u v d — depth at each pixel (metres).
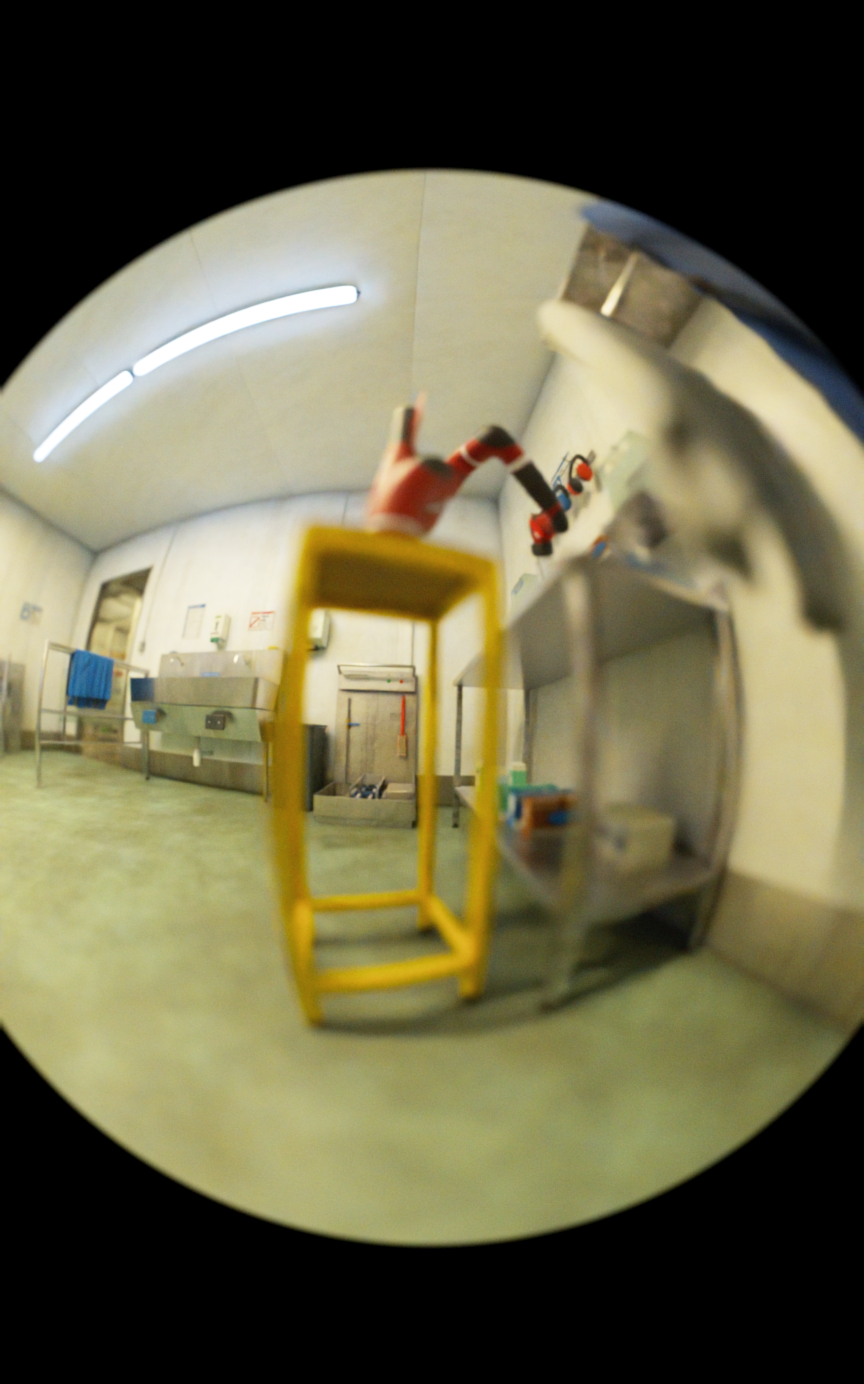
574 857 0.403
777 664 0.337
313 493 2.336
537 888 0.517
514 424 1.543
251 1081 0.148
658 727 0.744
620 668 0.944
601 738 0.409
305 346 0.820
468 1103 0.172
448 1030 0.338
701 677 0.574
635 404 0.151
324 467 2.011
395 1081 0.216
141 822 0.997
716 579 0.485
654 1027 0.231
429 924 0.676
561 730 1.400
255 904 0.687
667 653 0.704
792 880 0.221
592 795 0.401
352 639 2.252
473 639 2.320
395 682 2.125
